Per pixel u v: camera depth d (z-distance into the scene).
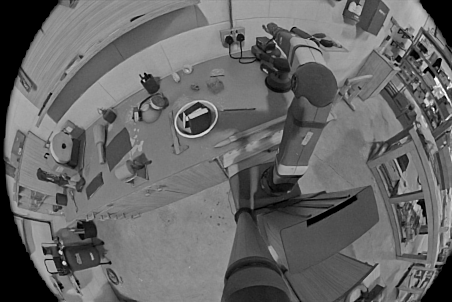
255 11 0.522
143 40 0.438
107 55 0.374
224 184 1.335
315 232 0.183
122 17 0.255
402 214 0.901
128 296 0.719
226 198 1.284
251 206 0.546
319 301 0.396
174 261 1.033
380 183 1.174
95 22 0.175
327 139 1.484
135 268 0.943
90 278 0.500
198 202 1.273
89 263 0.565
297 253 0.172
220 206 1.257
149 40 0.458
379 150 1.360
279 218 0.281
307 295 0.506
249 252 0.106
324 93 0.203
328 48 0.682
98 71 0.405
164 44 0.525
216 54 0.735
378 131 1.521
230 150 0.534
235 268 0.088
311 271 0.758
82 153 0.528
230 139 0.514
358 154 1.397
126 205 0.683
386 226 0.991
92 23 0.167
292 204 0.412
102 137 0.527
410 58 0.797
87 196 0.433
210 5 0.422
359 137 1.486
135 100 0.654
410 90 1.192
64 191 0.435
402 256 0.599
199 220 1.207
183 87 0.659
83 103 0.468
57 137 0.319
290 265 0.165
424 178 0.486
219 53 0.737
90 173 0.491
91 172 0.493
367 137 1.484
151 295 0.807
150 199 0.783
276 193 0.504
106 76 0.465
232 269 0.087
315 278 0.645
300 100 0.235
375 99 1.792
